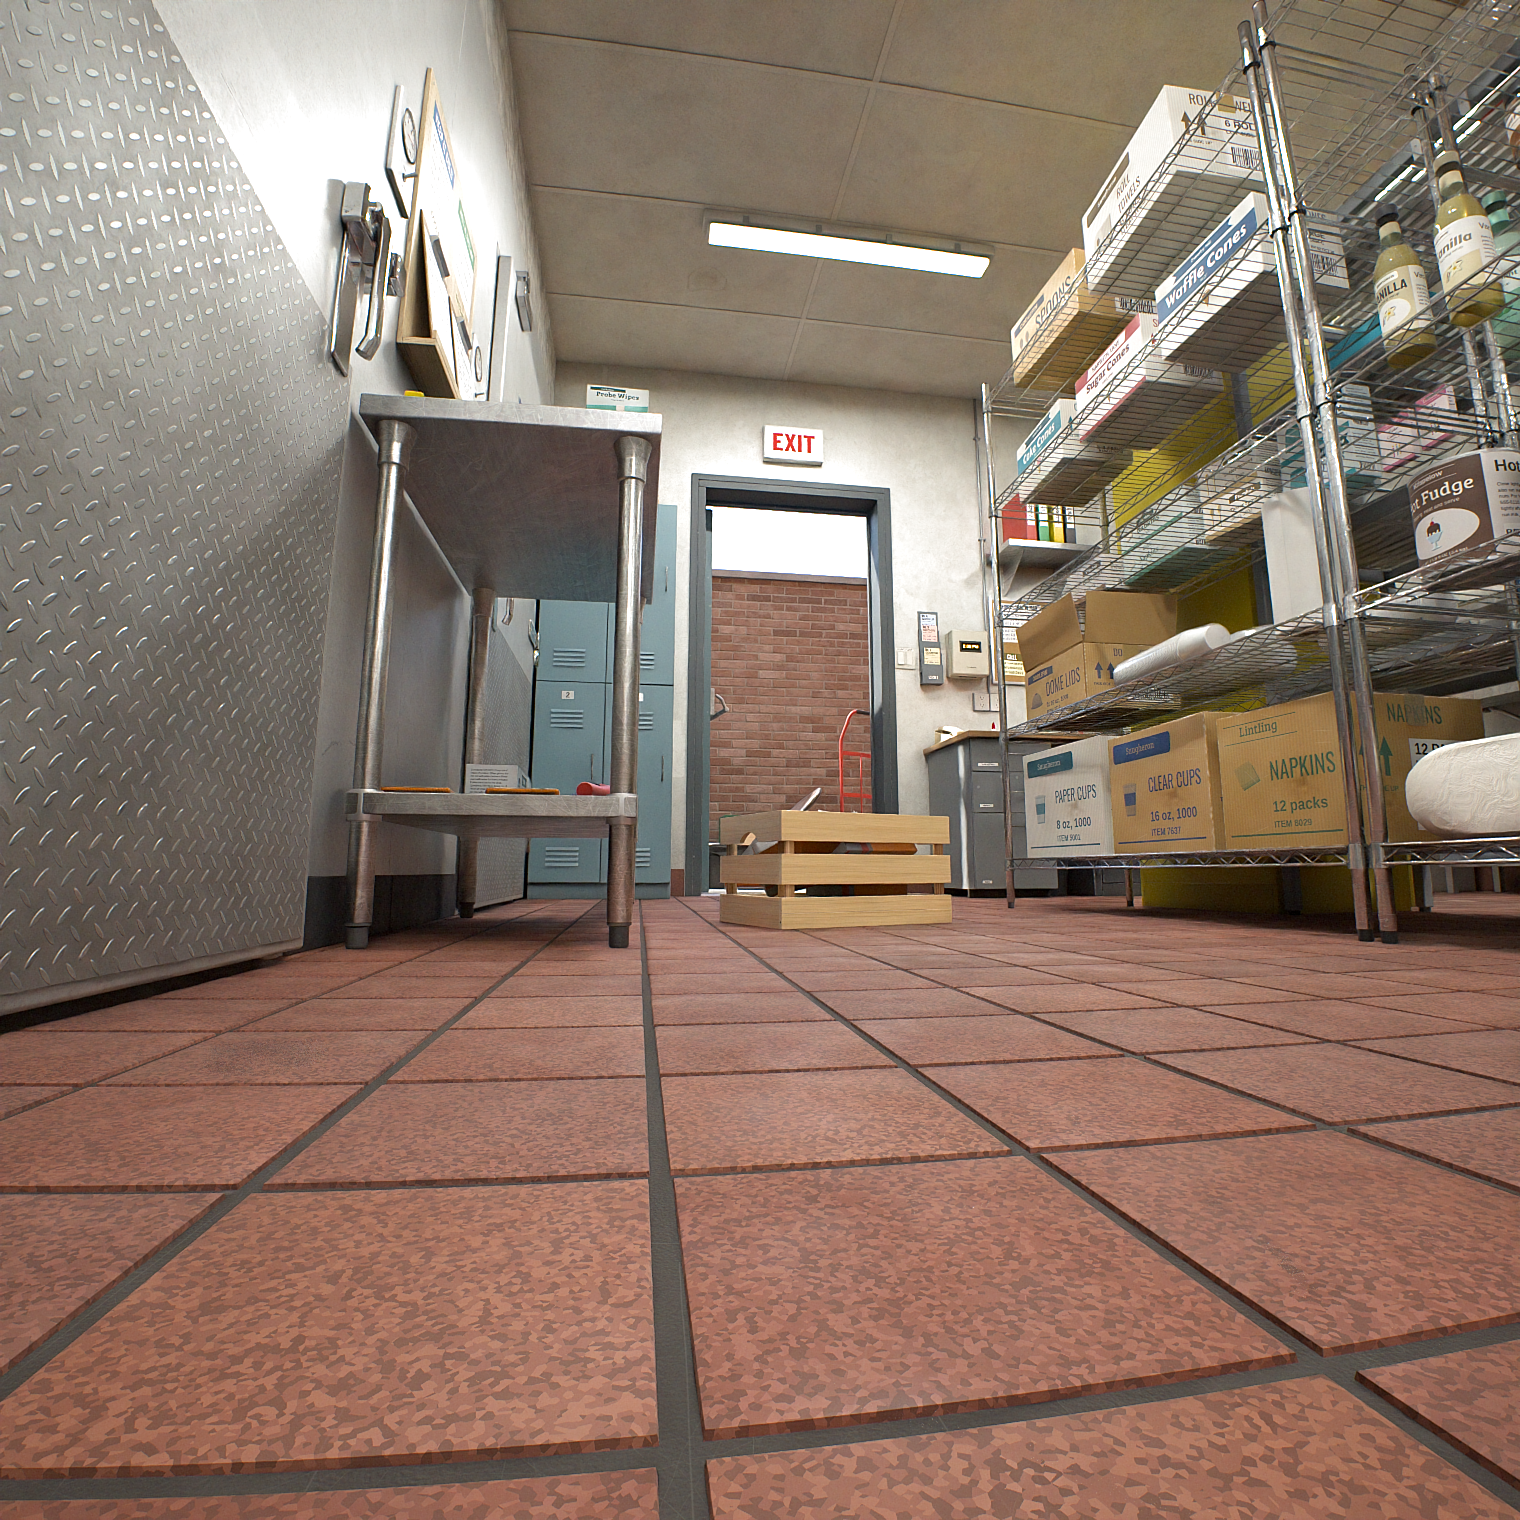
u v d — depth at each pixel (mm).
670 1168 324
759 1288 227
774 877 1700
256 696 899
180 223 705
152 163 656
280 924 973
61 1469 147
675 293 3612
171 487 717
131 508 660
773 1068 489
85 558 605
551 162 2904
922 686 4141
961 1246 252
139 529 672
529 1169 319
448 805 1230
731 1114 395
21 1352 184
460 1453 159
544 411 1327
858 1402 175
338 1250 245
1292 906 2020
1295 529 1511
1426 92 1566
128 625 662
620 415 1347
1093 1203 290
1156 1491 146
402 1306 214
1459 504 1179
